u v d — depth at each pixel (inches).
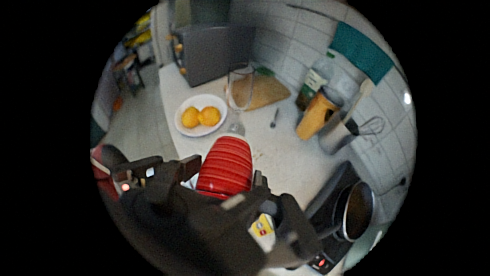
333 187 10.60
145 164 2.49
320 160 14.73
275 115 16.97
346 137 11.55
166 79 19.50
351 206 8.97
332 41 9.66
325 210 8.98
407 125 4.94
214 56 15.77
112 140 37.43
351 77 11.75
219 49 15.19
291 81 22.06
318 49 13.50
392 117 7.71
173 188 2.22
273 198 3.24
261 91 19.18
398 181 7.00
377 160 12.19
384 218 8.37
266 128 16.07
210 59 15.77
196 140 13.61
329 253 5.90
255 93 18.66
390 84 6.08
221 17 20.84
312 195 12.04
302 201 11.57
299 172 13.45
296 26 13.20
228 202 2.13
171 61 39.21
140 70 84.41
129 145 41.03
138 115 52.04
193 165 4.44
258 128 15.87
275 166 13.48
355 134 12.33
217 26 12.03
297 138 16.02
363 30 4.86
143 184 2.32
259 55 24.41
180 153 12.38
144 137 46.11
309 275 5.26
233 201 2.19
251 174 5.44
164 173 2.30
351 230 7.13
